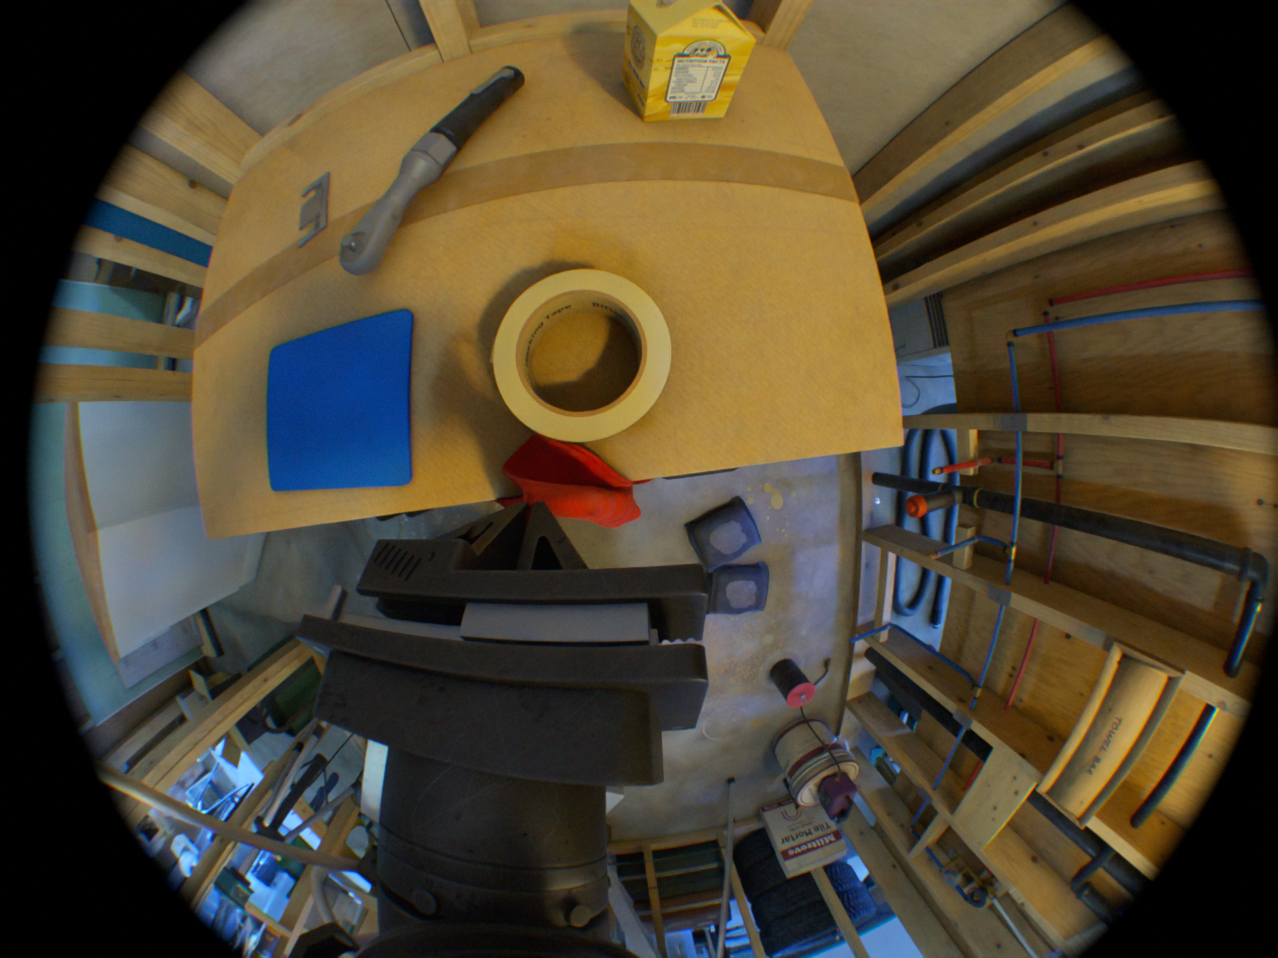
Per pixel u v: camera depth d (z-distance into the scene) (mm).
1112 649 245
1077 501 446
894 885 692
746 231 247
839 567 1247
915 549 931
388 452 229
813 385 268
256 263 178
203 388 182
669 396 256
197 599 550
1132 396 266
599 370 248
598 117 216
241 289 178
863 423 278
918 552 905
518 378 207
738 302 253
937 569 821
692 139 229
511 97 200
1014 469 639
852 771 1028
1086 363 372
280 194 167
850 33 194
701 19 108
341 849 560
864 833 1071
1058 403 458
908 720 1202
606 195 230
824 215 252
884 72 256
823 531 1218
